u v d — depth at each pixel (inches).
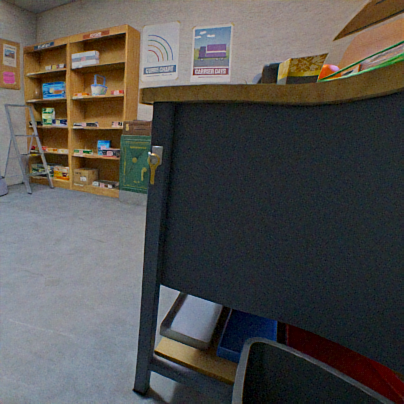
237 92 18.84
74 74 126.36
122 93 112.23
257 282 22.78
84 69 123.80
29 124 146.08
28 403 29.81
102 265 63.25
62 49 136.07
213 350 30.48
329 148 17.85
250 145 20.88
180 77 107.92
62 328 43.20
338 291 19.45
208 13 95.82
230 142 21.67
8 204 111.05
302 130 18.54
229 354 28.53
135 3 110.14
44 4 129.00
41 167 147.92
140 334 29.40
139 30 112.37
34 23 140.84
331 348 30.84
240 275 23.52
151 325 28.29
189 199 24.60
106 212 102.85
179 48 105.30
